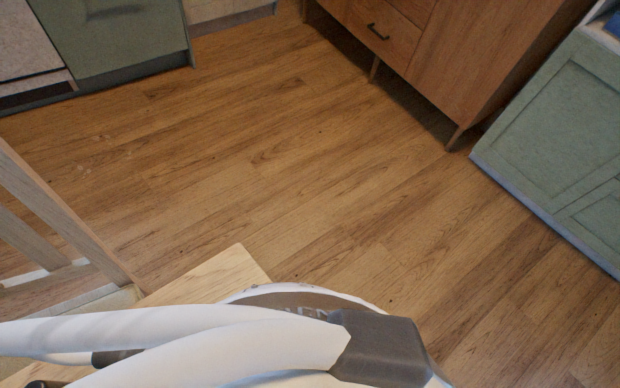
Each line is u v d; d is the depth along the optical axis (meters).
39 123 1.330
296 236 1.295
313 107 1.626
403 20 1.404
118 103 1.440
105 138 1.351
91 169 1.280
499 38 1.181
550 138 1.286
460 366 1.173
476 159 1.617
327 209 1.374
